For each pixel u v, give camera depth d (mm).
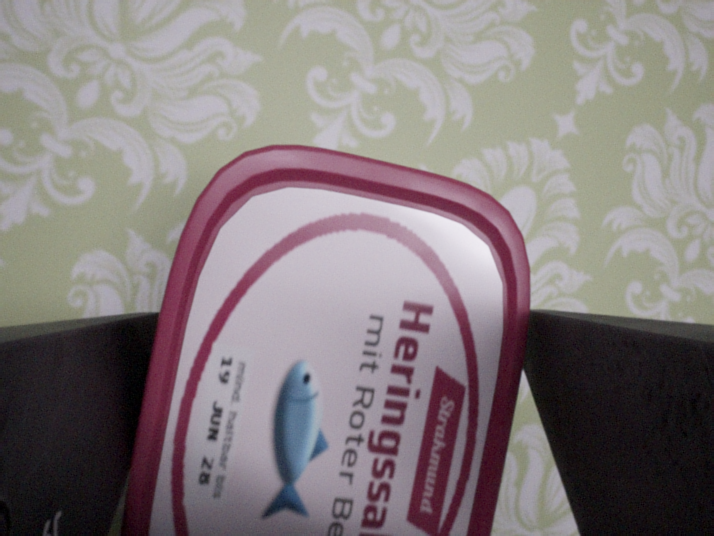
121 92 155
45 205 152
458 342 125
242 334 116
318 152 116
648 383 79
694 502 68
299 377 119
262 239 116
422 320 123
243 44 160
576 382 103
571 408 105
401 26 169
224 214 115
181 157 158
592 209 182
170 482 114
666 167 187
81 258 154
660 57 185
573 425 104
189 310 114
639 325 88
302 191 117
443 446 125
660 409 76
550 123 179
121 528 112
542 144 178
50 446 81
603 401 92
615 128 183
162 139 157
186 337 114
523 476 181
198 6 158
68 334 87
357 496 122
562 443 110
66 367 86
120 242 156
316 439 120
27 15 150
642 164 185
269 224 116
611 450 90
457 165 173
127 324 111
